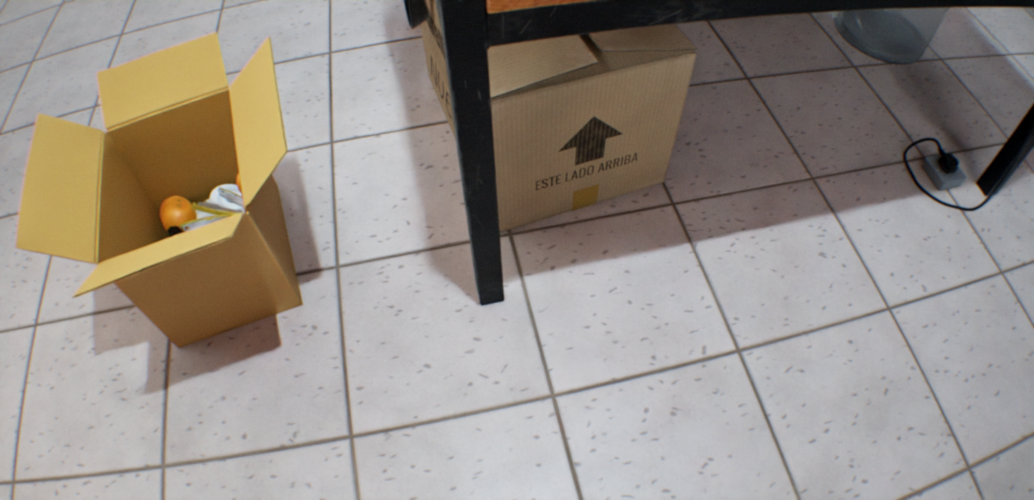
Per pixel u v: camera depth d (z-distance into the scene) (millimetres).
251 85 851
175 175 985
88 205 754
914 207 1093
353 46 1356
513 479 814
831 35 1408
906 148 1171
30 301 959
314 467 817
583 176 1012
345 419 860
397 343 932
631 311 966
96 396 862
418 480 811
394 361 914
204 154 981
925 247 1038
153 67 889
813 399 876
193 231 735
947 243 1044
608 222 1067
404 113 1224
